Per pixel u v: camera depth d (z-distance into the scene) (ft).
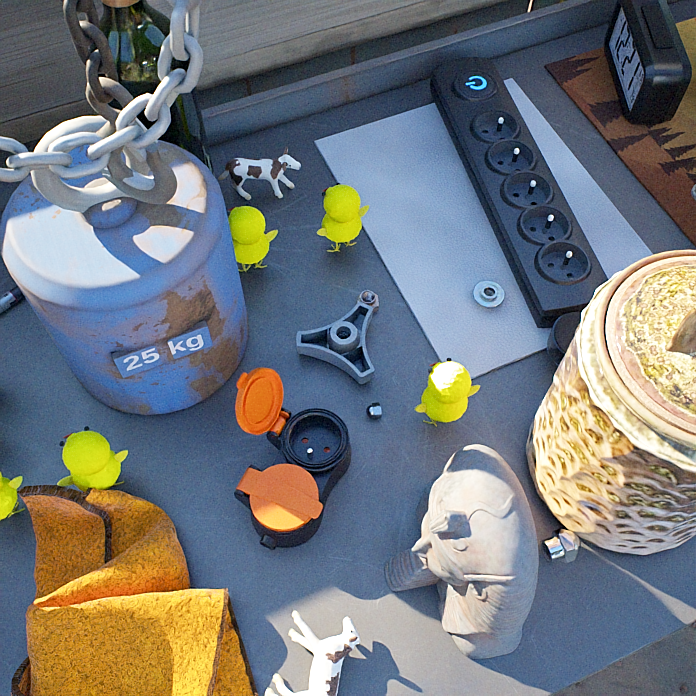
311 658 1.802
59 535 1.917
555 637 1.826
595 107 2.707
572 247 2.240
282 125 2.675
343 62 2.924
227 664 1.765
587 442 1.624
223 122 2.559
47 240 1.697
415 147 2.605
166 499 1.996
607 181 2.546
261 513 1.843
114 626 1.706
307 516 1.839
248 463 2.046
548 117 2.695
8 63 2.340
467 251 2.384
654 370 1.446
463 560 1.576
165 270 1.667
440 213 2.460
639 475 1.552
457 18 2.982
